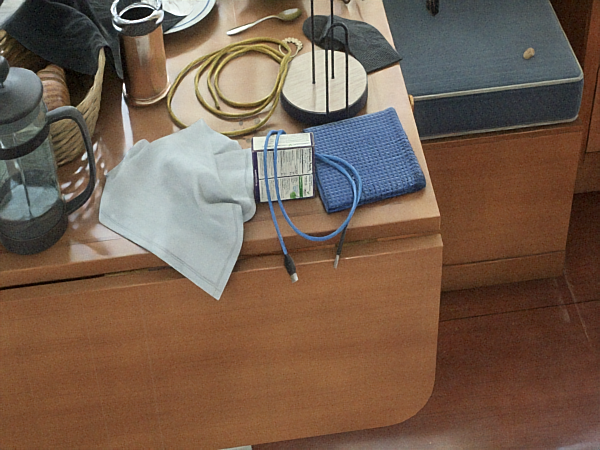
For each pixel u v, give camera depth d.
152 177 1.416
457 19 2.197
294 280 1.329
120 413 1.451
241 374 1.438
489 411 2.087
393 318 1.415
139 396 1.438
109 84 1.581
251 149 1.347
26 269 1.323
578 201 2.490
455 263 2.276
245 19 1.686
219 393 1.454
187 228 1.356
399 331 1.430
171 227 1.354
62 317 1.341
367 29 1.646
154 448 1.500
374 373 1.470
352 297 1.384
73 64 1.535
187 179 1.351
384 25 1.659
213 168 1.392
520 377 2.141
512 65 2.081
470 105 2.054
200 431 1.492
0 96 1.243
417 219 1.356
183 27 1.642
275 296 1.367
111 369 1.403
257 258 1.351
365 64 1.584
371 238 1.364
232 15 1.696
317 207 1.378
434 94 2.041
